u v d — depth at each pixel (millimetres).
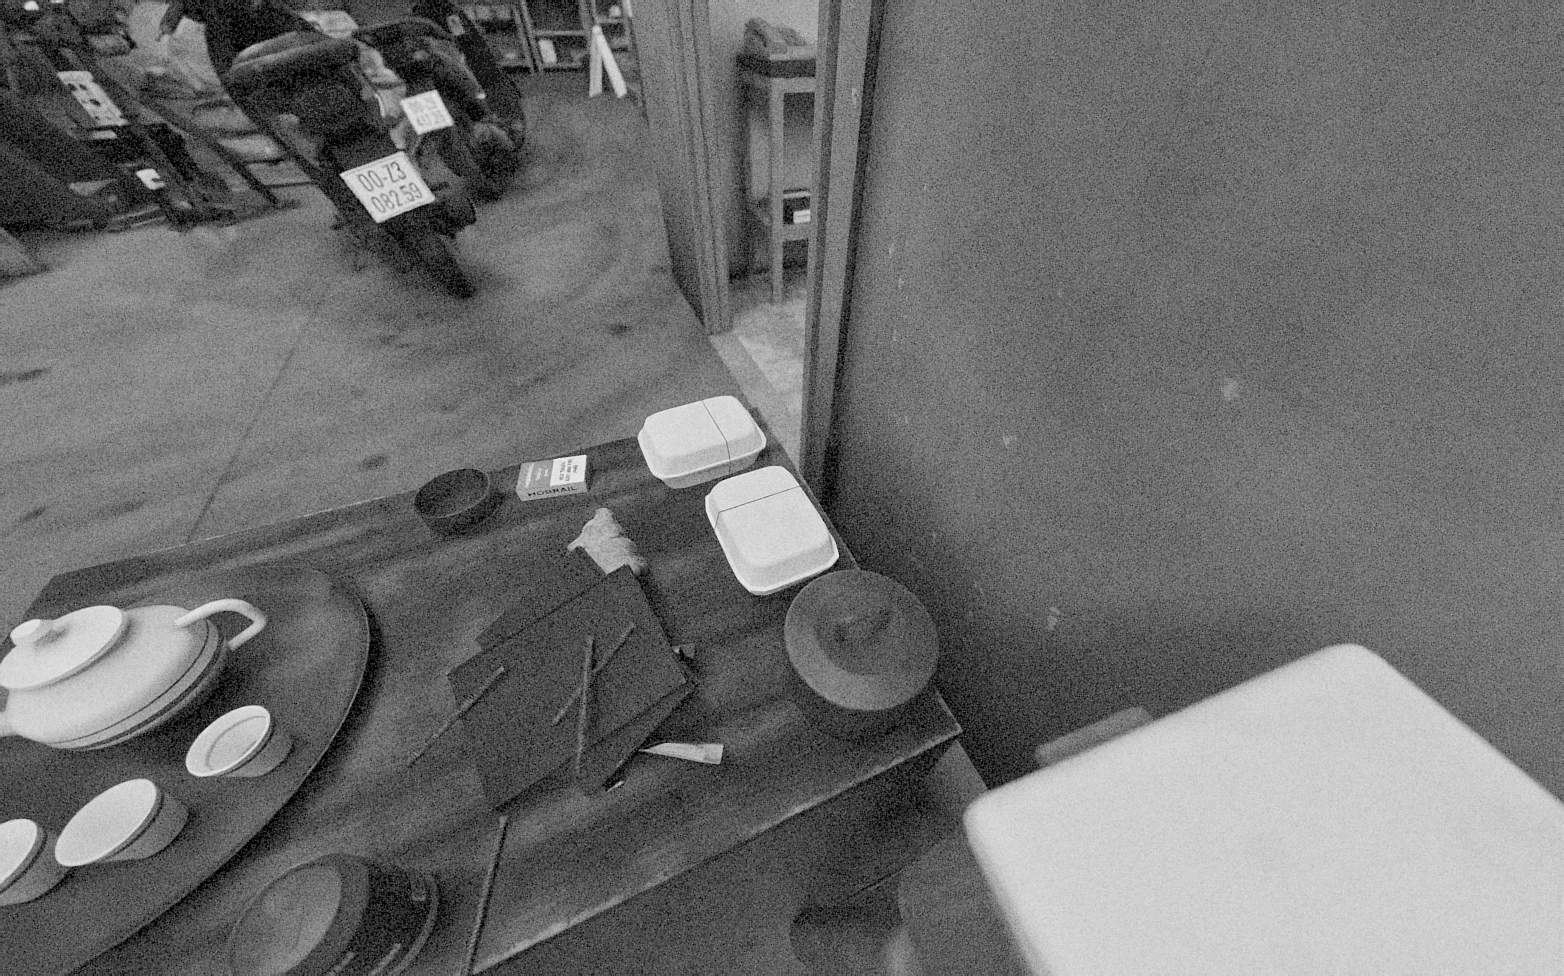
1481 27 215
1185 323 354
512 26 7572
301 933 279
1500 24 211
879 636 424
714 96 1380
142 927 362
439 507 651
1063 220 419
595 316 1986
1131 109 349
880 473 863
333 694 478
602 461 722
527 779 413
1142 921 176
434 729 460
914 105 544
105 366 1703
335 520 639
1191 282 344
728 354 1778
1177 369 368
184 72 2697
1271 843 193
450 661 506
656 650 444
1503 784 208
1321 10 256
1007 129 445
